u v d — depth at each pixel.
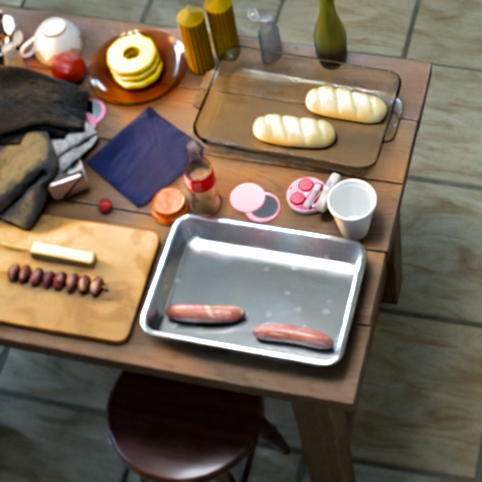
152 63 2.118
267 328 1.822
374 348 2.674
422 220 2.879
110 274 1.888
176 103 2.118
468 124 3.053
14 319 1.834
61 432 2.531
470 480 2.496
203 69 2.144
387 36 3.226
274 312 1.872
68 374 2.615
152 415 2.082
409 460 2.517
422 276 2.788
